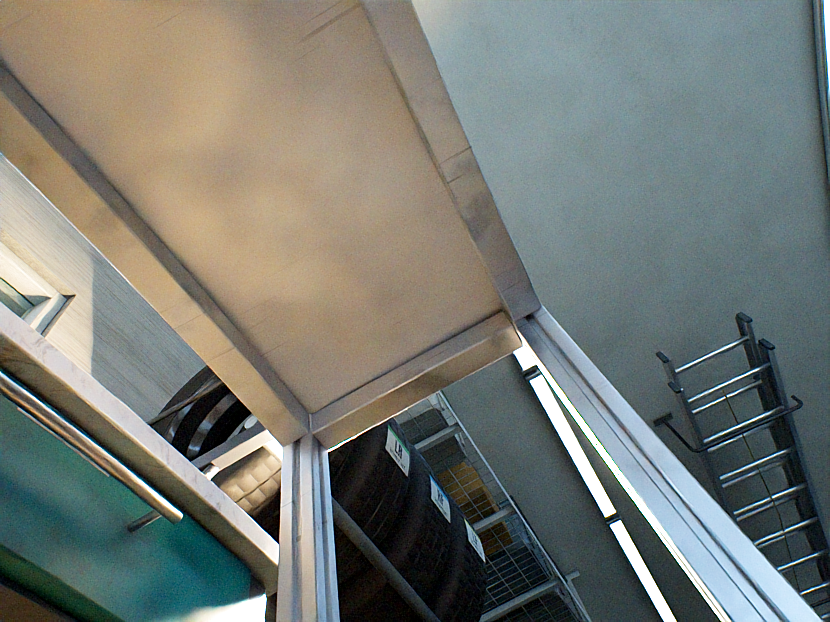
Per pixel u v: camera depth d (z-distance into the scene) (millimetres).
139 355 1904
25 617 503
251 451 1181
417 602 1574
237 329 630
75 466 575
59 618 511
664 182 2479
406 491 1594
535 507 3333
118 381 1738
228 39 499
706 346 2964
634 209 2515
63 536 526
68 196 501
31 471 530
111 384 1703
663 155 2419
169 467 662
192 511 695
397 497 1550
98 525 564
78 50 488
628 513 3487
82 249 1947
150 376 1896
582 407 511
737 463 3422
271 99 526
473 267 646
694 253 2680
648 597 3863
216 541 712
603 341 2839
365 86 534
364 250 612
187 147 533
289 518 580
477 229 582
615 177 2426
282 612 500
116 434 625
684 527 399
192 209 560
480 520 2759
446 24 2032
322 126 544
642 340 2877
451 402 2858
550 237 2506
